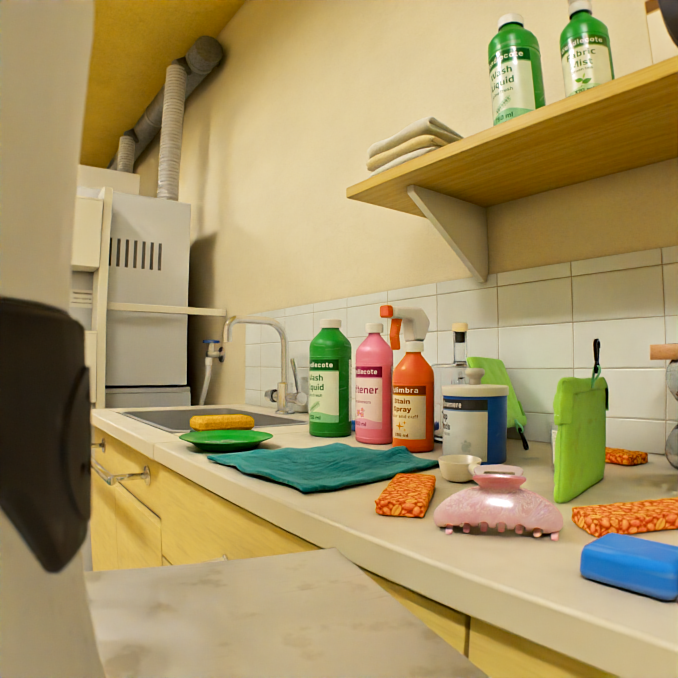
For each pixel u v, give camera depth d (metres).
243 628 0.230
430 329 1.046
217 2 1.881
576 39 0.588
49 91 0.095
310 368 0.951
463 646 0.314
